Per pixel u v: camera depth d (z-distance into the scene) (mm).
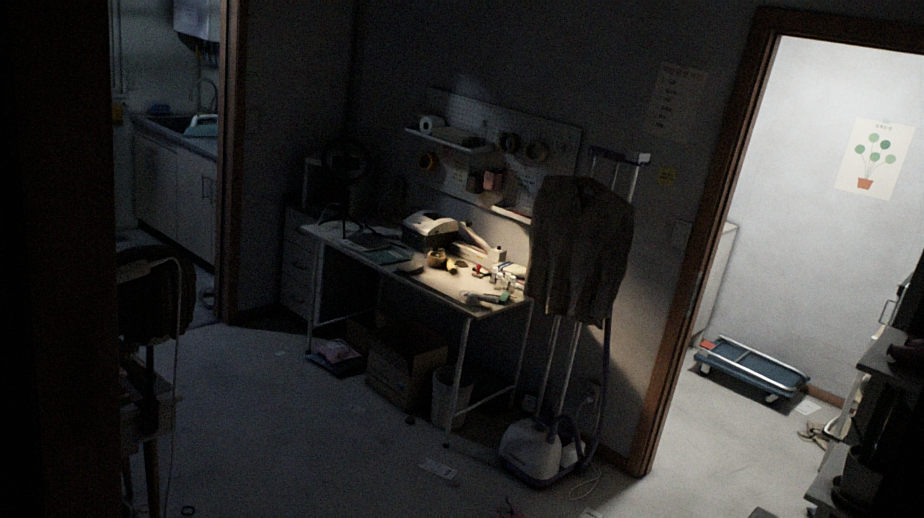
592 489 3137
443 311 3933
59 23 986
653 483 3260
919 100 3743
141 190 5014
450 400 3332
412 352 3756
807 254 4240
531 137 3311
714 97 2739
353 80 4085
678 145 2867
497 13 3338
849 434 1851
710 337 4735
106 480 1301
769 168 4295
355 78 4070
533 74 3266
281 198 4014
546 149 3248
